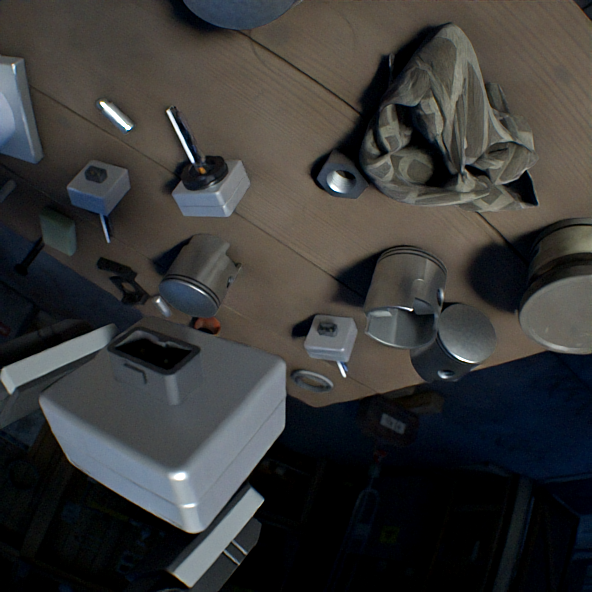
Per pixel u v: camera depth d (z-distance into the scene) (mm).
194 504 74
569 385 1833
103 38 251
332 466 4444
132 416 80
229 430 80
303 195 329
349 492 4097
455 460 3193
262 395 90
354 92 243
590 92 183
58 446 3492
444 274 332
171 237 429
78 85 293
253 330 538
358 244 355
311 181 315
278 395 99
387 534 3344
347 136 272
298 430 3637
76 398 84
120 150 345
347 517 4571
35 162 371
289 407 3196
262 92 262
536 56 181
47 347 93
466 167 242
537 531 3030
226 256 403
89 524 3334
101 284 575
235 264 433
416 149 258
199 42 241
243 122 288
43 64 281
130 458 72
